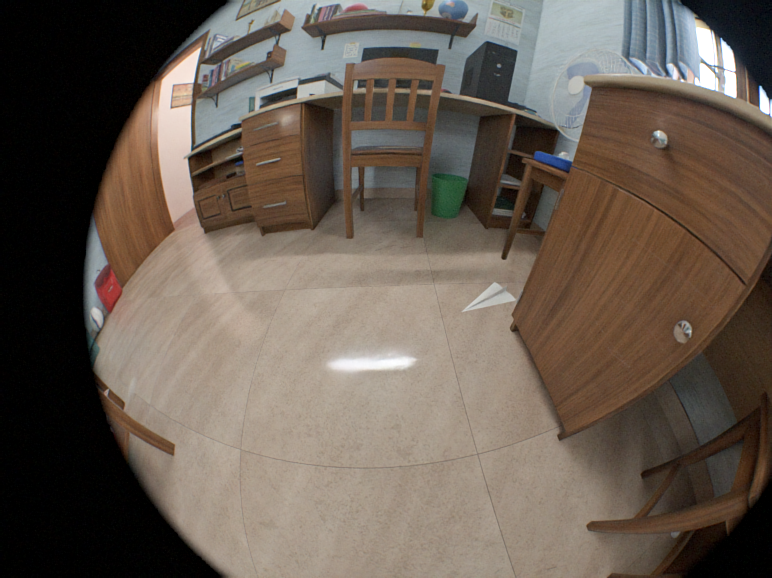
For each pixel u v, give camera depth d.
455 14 0.504
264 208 0.812
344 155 0.735
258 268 0.719
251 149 0.572
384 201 1.459
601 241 0.313
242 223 1.024
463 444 0.404
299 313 0.598
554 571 0.124
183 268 0.580
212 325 0.445
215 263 0.680
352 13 0.335
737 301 0.092
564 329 0.418
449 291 0.797
